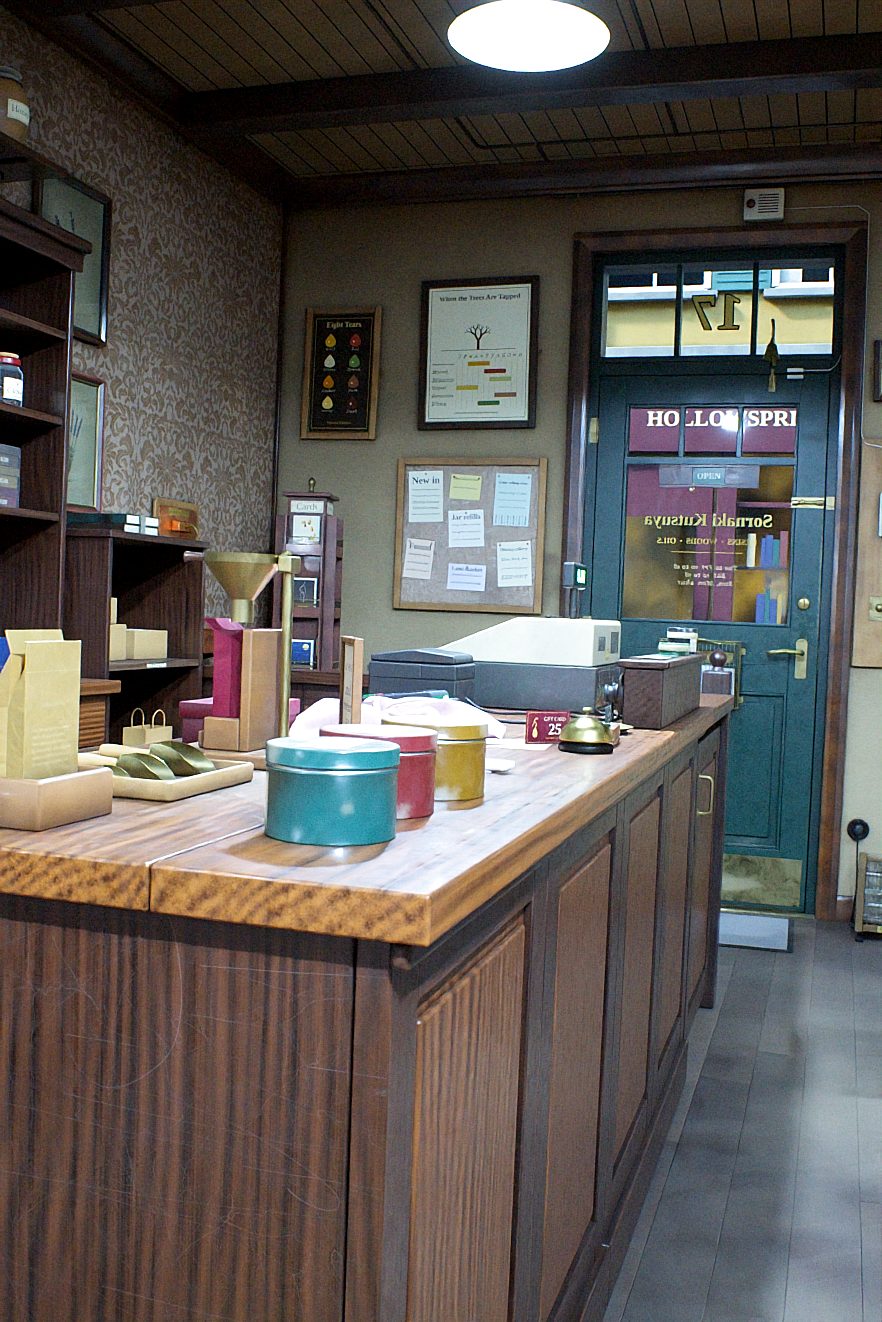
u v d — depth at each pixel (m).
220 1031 1.008
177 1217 1.023
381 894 0.943
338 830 1.107
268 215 5.314
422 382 5.275
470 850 1.112
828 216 4.797
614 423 5.100
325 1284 0.985
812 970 4.128
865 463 4.760
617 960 2.024
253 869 0.996
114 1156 1.040
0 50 3.580
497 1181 1.335
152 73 4.246
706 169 4.889
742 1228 2.331
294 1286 0.993
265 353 5.358
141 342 4.413
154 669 4.172
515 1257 1.436
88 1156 1.047
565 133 4.736
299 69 4.245
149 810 1.254
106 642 3.586
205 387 4.864
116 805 1.276
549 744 2.042
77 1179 1.051
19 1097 1.067
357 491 5.393
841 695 4.798
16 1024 1.066
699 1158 2.640
